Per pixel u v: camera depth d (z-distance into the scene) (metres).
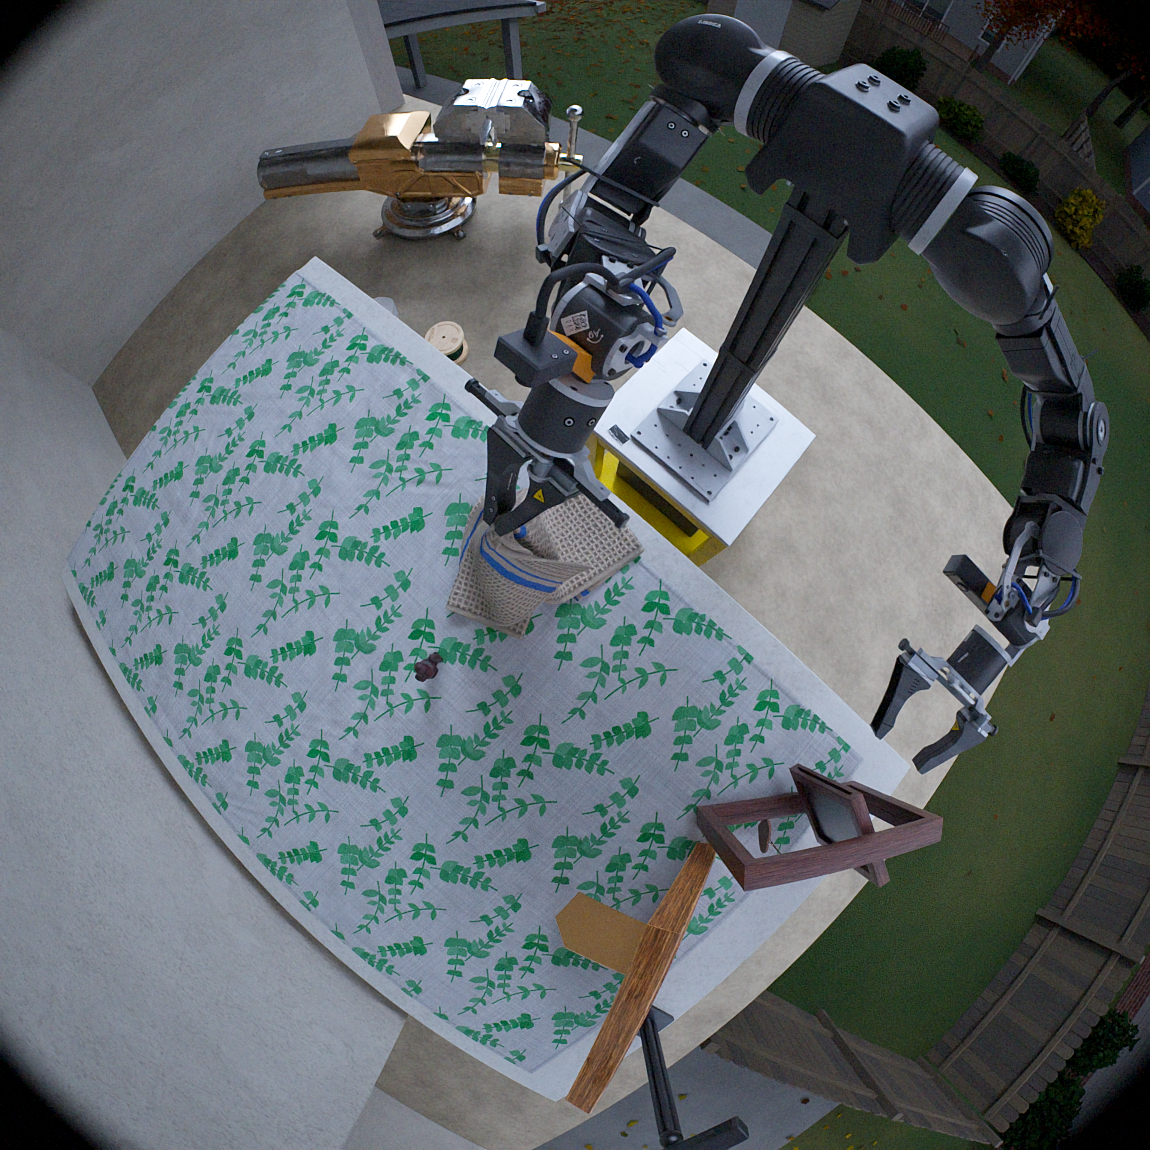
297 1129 0.286
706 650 0.687
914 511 1.483
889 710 0.462
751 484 0.996
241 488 0.721
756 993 1.219
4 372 0.891
